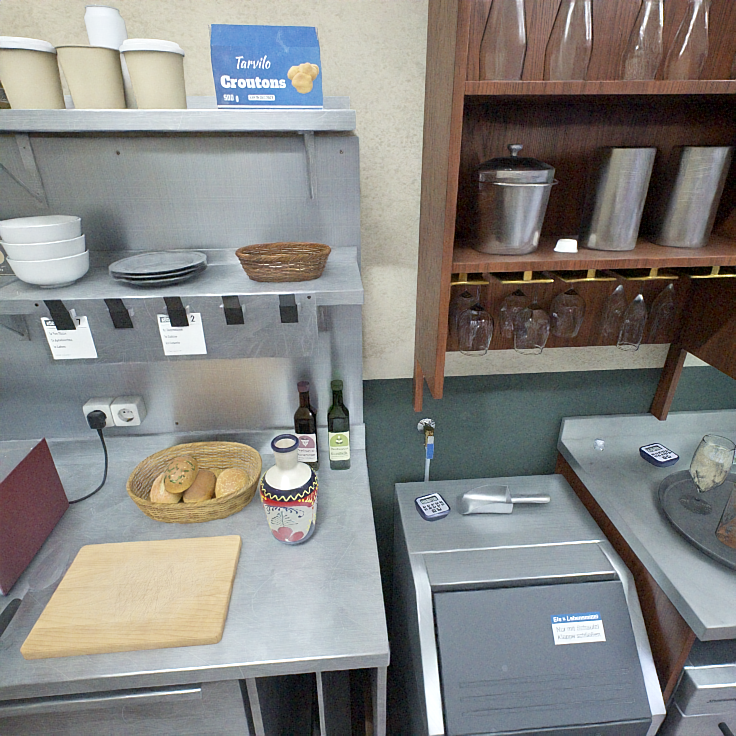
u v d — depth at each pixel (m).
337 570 0.990
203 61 0.951
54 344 0.911
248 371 1.252
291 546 1.049
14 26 0.905
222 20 0.925
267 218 1.088
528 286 1.201
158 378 1.240
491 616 1.014
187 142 1.008
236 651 0.836
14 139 0.982
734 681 0.981
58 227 0.882
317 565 1.002
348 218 1.102
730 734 1.016
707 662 1.016
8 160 0.997
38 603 0.926
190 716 0.932
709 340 1.179
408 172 1.072
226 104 0.837
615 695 0.977
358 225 1.111
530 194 0.902
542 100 0.918
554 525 1.210
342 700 1.492
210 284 0.961
